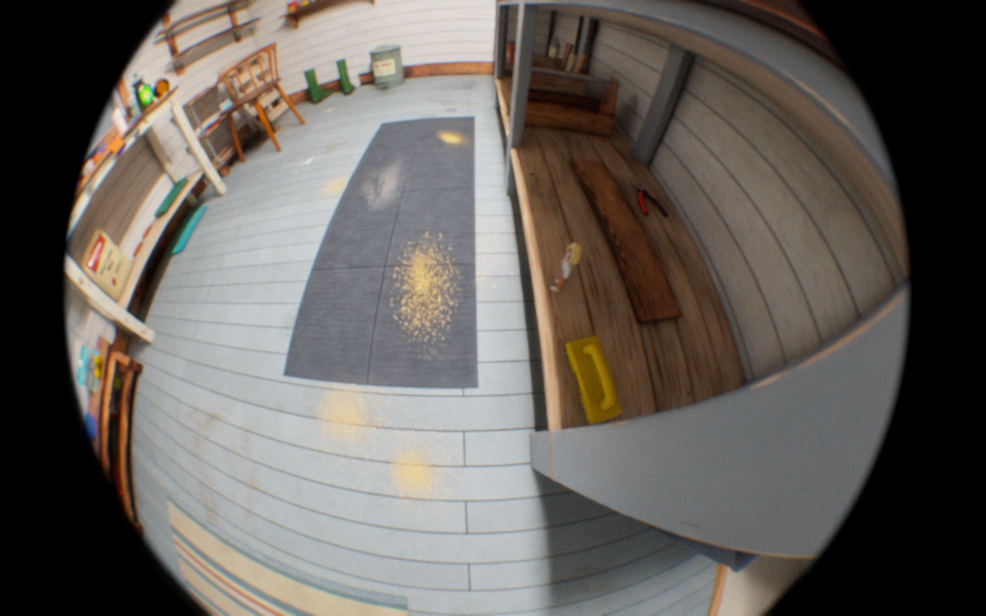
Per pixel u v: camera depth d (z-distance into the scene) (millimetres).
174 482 314
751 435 67
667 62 531
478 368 676
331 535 413
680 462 112
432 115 1427
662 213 698
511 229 924
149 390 461
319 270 810
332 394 615
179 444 409
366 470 523
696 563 333
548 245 609
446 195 1002
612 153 868
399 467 536
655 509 121
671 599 276
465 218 938
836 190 164
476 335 717
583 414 421
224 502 368
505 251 872
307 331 696
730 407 85
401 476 525
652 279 550
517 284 809
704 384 438
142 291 674
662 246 631
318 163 1174
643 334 499
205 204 1081
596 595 341
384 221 925
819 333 240
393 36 1559
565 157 819
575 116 871
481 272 827
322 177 1099
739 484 64
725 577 254
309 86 1584
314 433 554
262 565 288
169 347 591
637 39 682
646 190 759
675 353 477
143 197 598
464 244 876
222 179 1221
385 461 541
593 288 553
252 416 544
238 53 987
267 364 634
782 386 57
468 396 638
